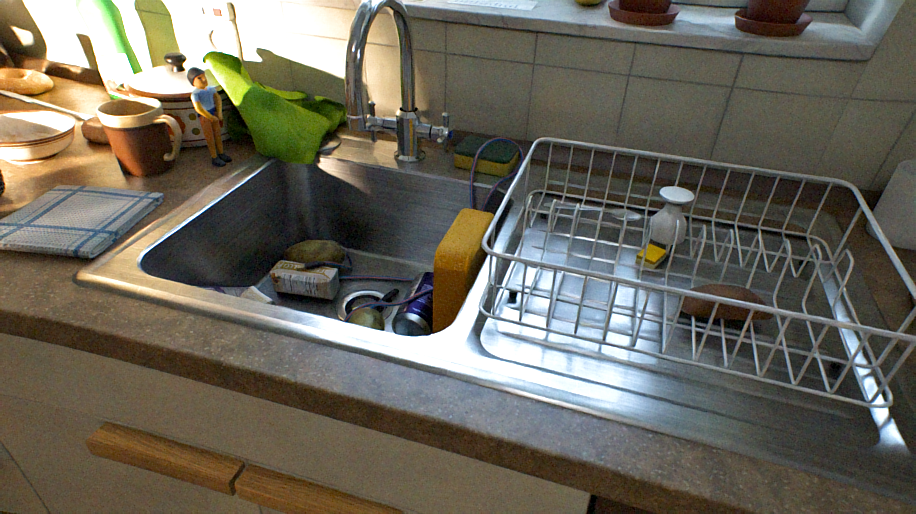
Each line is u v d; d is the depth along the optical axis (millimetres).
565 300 653
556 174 930
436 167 935
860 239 801
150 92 905
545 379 560
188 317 620
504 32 906
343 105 1048
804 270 742
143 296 641
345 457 631
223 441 690
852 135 844
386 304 810
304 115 985
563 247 765
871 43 781
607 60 883
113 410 725
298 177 978
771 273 732
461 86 975
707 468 489
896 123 823
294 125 952
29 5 1153
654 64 867
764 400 559
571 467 496
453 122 1016
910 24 764
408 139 924
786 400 558
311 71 1045
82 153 929
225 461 702
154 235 742
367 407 536
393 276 974
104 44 1022
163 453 709
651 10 851
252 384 570
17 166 881
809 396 566
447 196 921
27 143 849
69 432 789
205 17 1038
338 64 1022
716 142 903
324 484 677
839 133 847
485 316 641
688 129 904
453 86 980
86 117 1034
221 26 1039
